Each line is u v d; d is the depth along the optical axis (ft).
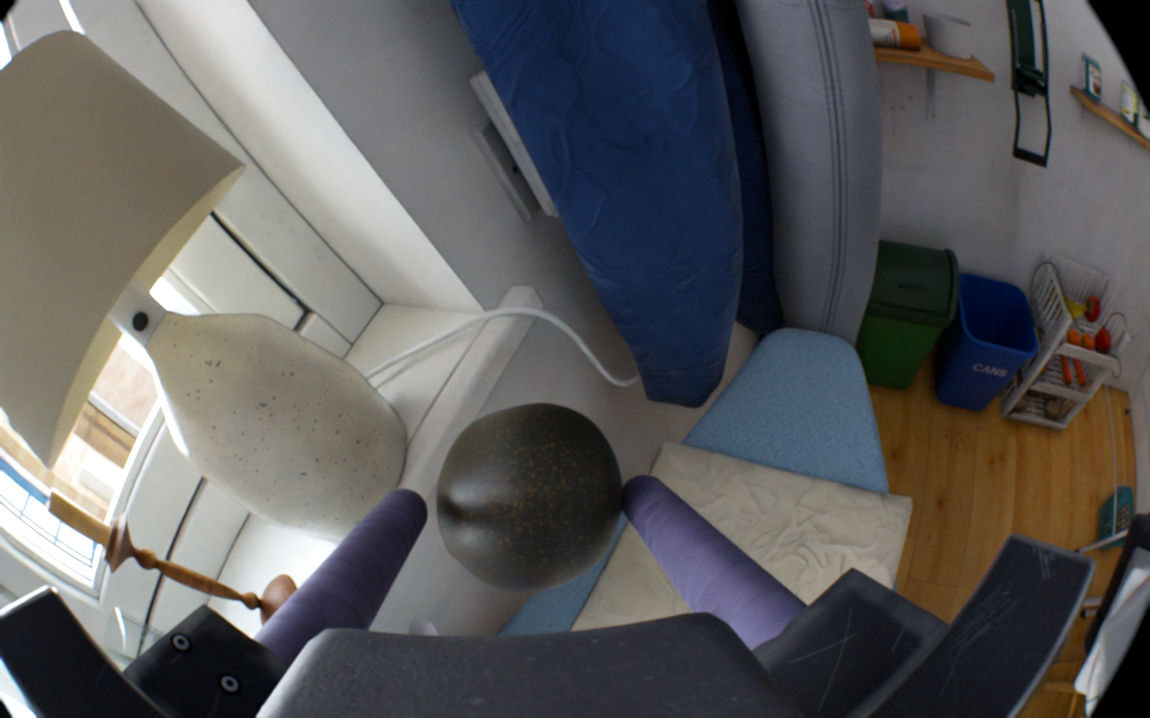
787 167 0.792
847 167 0.632
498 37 0.552
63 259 0.183
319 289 1.101
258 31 0.415
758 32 0.564
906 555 2.364
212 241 0.825
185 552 0.782
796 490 0.870
